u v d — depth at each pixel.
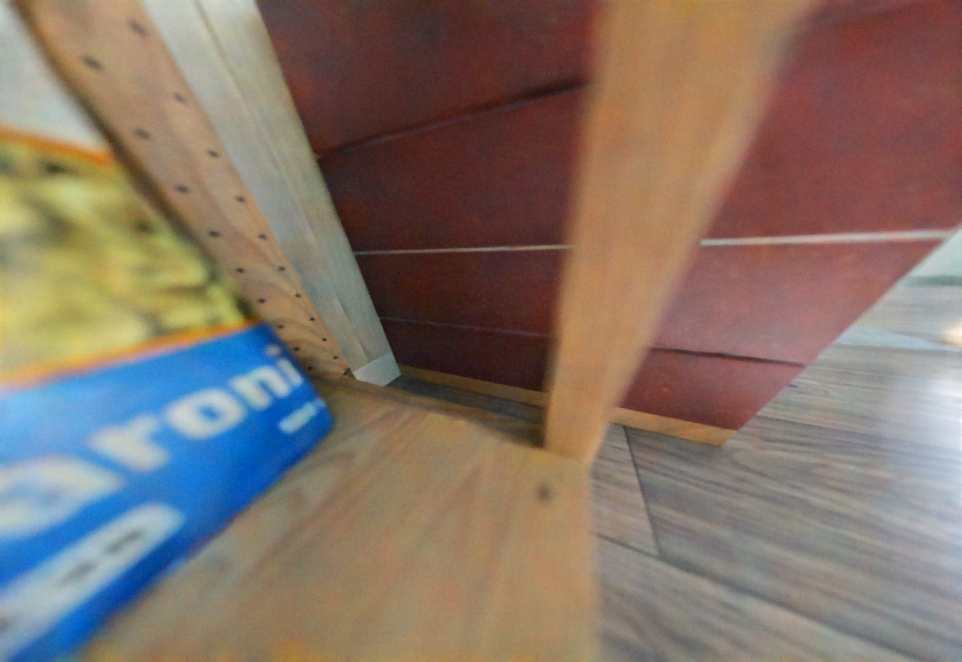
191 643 0.063
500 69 0.129
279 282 0.171
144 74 0.108
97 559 0.062
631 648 0.110
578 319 0.074
